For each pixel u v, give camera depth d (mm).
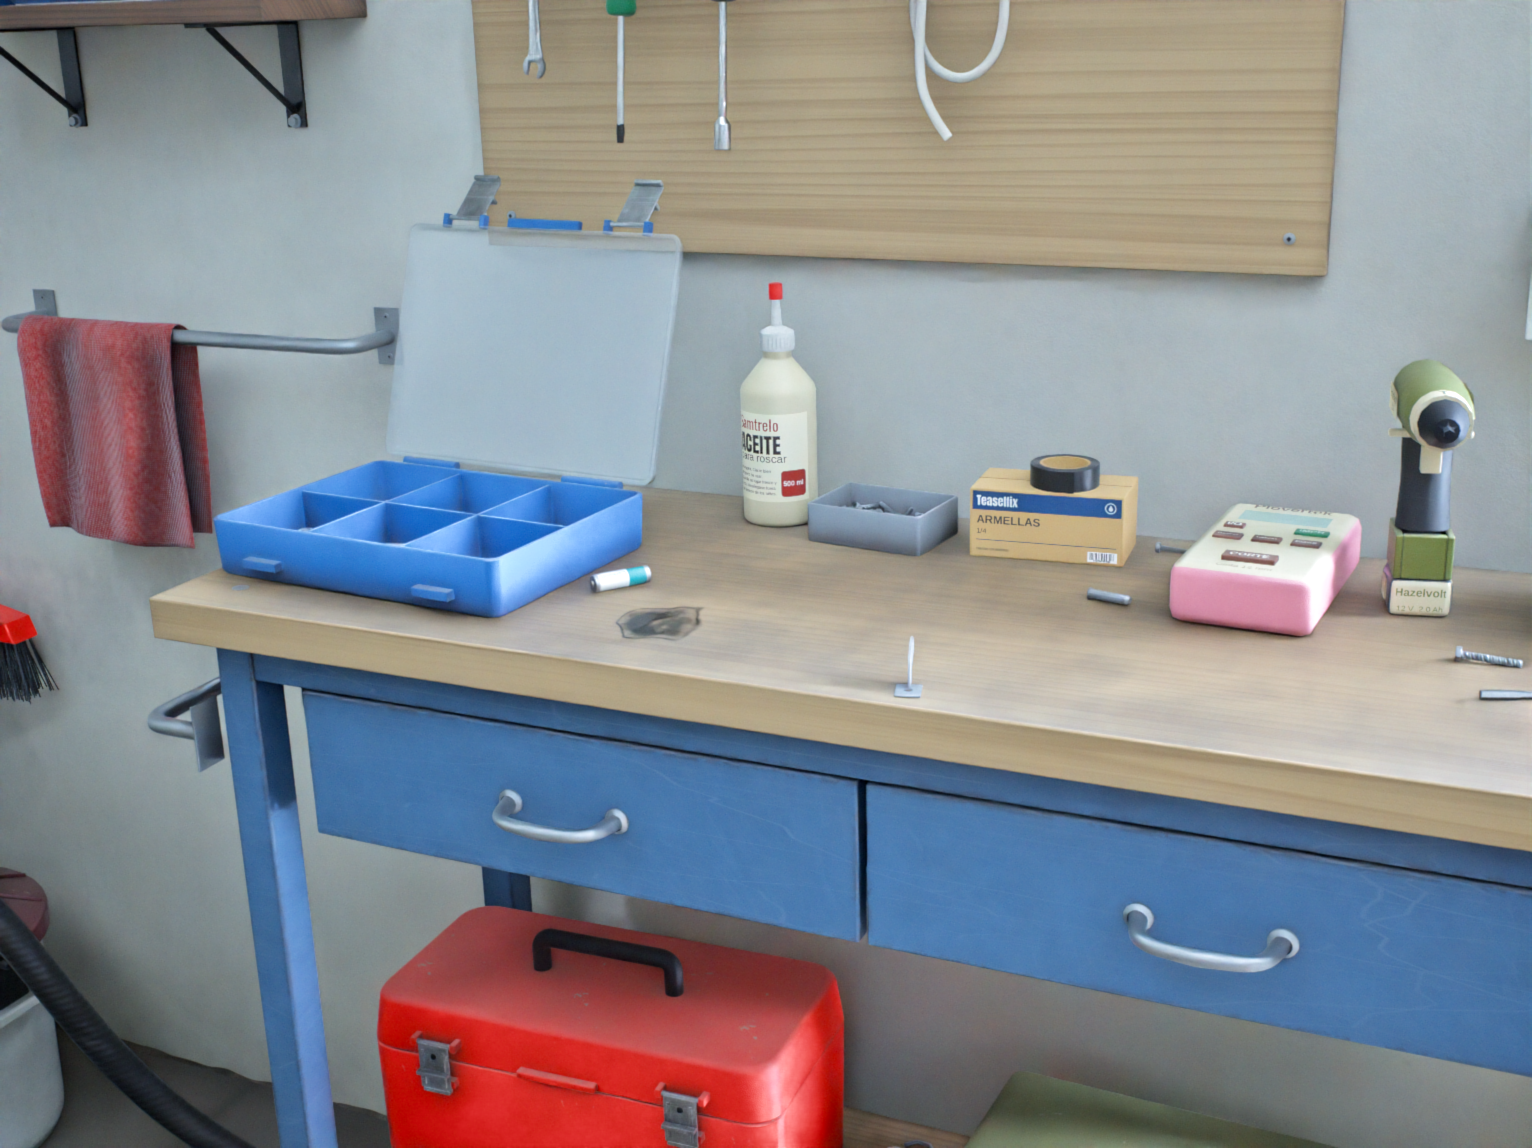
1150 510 1597
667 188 1685
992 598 1431
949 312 1622
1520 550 1474
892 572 1501
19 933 1937
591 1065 1634
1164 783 1157
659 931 1967
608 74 1677
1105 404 1586
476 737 1426
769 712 1267
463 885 2068
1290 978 1193
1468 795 1076
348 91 1822
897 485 1693
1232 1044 1715
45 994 1957
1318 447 1519
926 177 1577
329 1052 2243
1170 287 1532
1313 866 1164
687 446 1776
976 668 1285
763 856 1343
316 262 1901
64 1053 2390
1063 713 1201
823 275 1663
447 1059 1679
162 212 1968
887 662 1301
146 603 2151
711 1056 1598
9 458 2178
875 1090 1907
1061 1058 1799
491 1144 1707
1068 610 1398
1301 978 1190
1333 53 1409
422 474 1687
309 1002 1623
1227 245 1486
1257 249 1477
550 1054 1649
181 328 1927
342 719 1480
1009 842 1252
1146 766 1158
